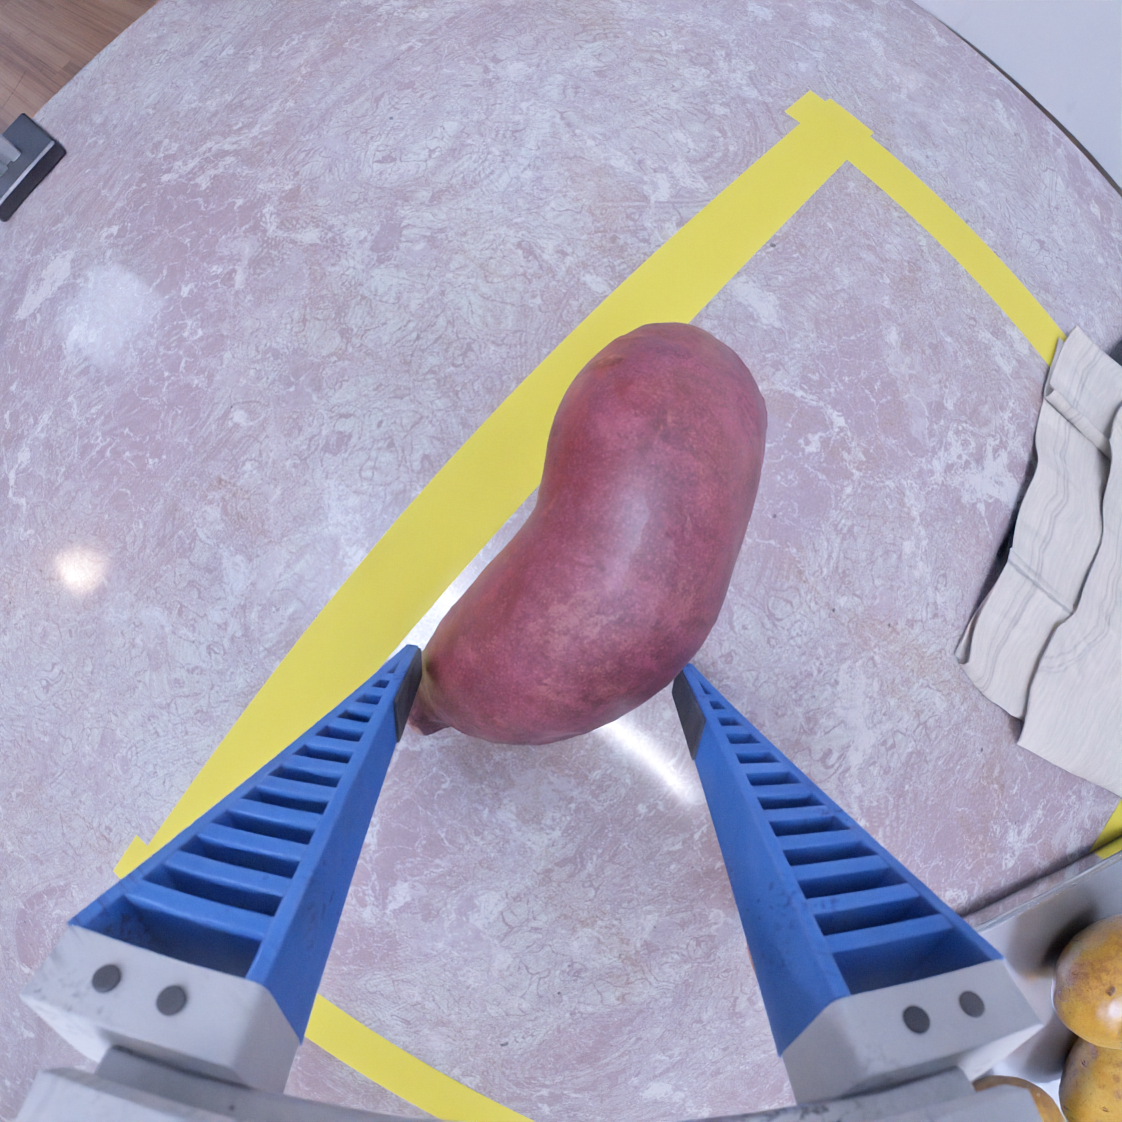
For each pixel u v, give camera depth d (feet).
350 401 0.661
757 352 0.682
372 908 0.631
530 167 0.685
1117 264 0.730
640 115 0.697
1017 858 0.664
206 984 0.167
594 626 0.411
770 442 0.677
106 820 0.619
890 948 0.216
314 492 0.654
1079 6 0.544
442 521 0.657
